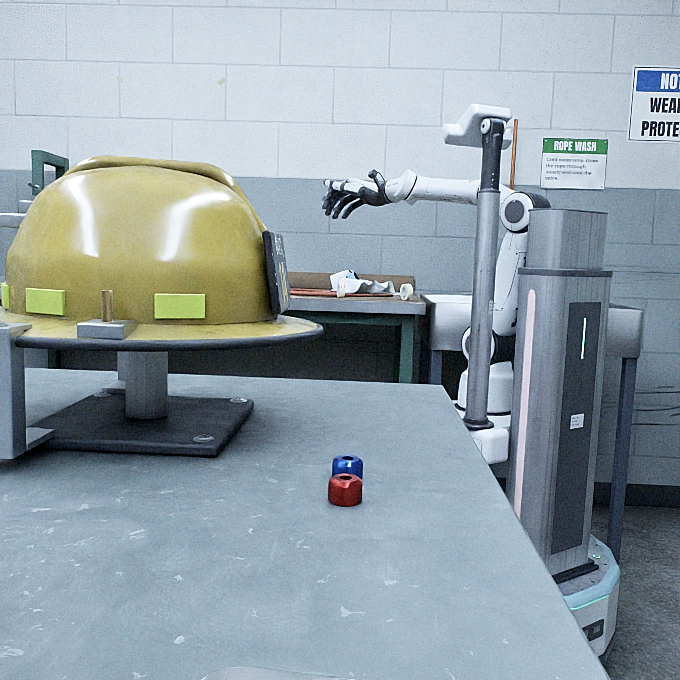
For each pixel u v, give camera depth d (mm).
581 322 1505
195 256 535
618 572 1644
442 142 2659
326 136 2676
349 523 425
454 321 2162
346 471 495
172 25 2654
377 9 2612
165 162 604
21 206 609
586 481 1587
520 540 408
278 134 2686
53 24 2671
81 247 523
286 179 2705
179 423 610
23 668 268
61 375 879
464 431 662
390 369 2777
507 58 2610
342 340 2775
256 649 287
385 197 1980
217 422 618
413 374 2776
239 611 316
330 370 2789
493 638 301
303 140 2682
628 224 2665
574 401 1525
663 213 2654
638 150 2629
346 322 2203
